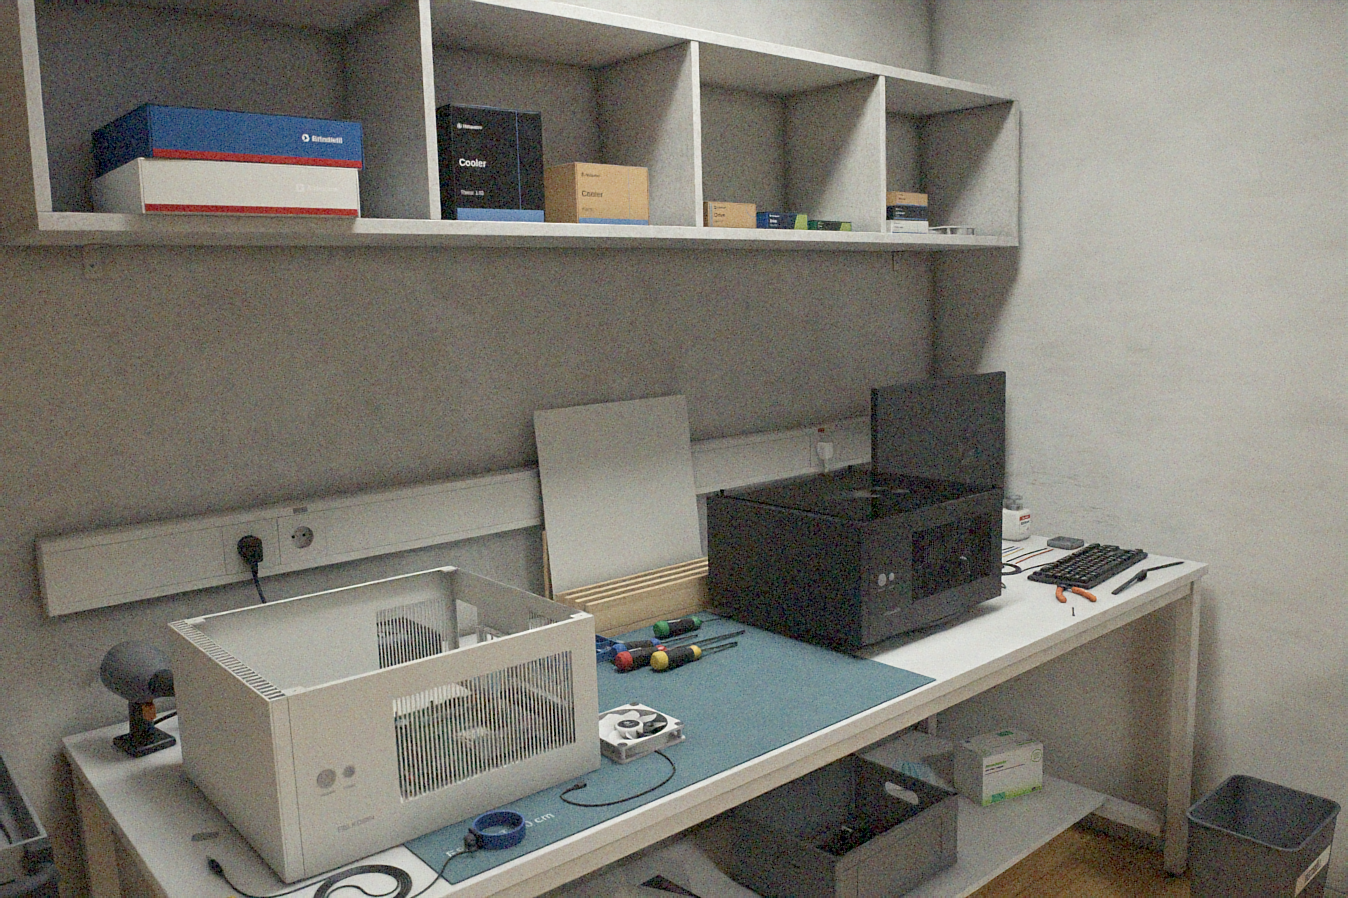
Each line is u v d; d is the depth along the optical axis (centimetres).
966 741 265.5
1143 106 245.3
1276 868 203.8
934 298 296.3
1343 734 227.1
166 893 115.8
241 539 170.5
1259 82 225.4
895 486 228.5
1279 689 236.6
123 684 149.2
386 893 114.6
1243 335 234.3
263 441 177.8
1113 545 252.8
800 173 248.7
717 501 207.3
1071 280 264.4
